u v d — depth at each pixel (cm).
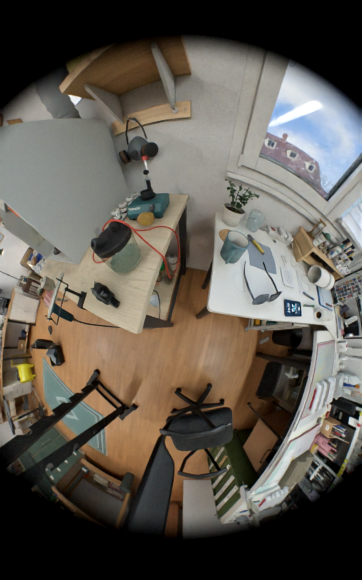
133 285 24.6
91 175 15.6
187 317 104.7
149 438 41.1
